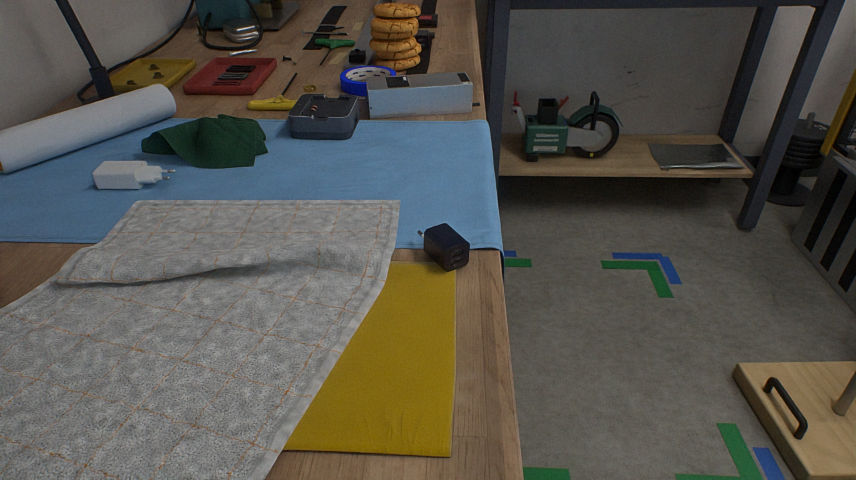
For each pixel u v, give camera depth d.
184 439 0.396
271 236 0.604
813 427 1.410
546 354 1.689
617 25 2.232
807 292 1.910
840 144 2.098
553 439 1.448
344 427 0.407
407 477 0.377
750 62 2.193
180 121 0.873
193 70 1.077
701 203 2.387
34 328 0.493
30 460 0.385
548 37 2.269
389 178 0.716
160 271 0.535
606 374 1.623
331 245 0.544
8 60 0.854
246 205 0.657
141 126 0.847
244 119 0.807
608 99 2.401
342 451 0.391
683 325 1.785
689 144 2.324
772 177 2.068
